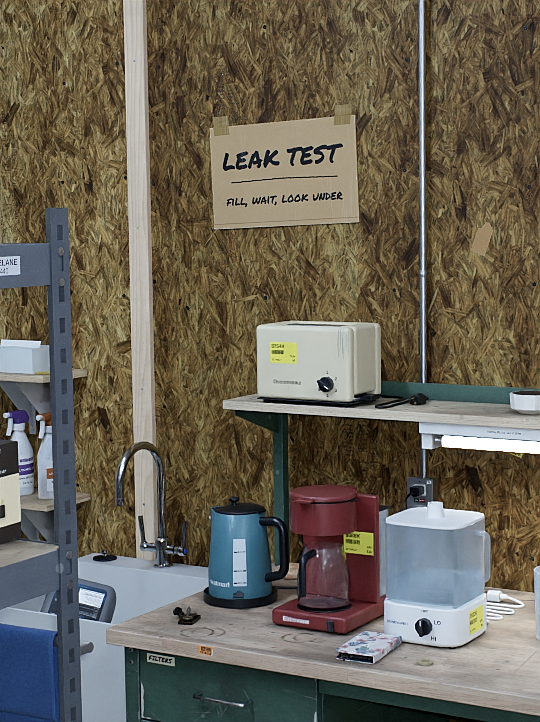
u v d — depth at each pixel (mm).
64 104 4306
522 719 2932
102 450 4351
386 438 3870
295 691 3194
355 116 3828
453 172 3706
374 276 3845
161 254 4180
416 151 3752
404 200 3781
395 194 3793
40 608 4127
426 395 3700
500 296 3672
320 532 3313
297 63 3903
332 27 3841
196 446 4179
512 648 3190
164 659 3365
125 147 4210
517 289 3648
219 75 4029
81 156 4292
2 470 2127
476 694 2928
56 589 2086
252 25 3962
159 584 4090
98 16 4216
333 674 3092
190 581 4036
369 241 3843
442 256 3742
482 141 3659
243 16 3974
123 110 4202
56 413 2066
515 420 3349
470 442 3446
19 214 4430
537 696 2873
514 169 3623
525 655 3139
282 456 3932
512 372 3674
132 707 3423
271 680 3223
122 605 4157
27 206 4411
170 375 4202
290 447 4022
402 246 3796
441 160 3719
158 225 4176
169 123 4126
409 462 3842
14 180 4427
